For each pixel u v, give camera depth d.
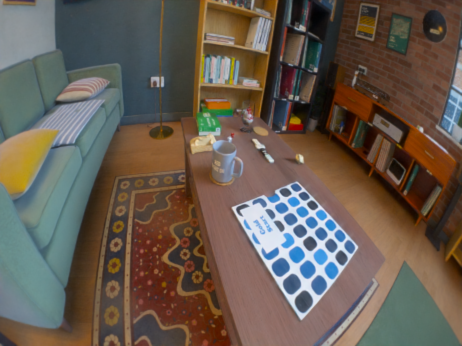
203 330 0.578
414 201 1.304
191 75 1.852
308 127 2.557
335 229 0.500
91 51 1.238
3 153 0.237
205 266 0.800
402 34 1.358
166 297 0.643
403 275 0.801
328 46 2.387
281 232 0.469
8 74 0.335
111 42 1.310
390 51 1.594
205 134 0.833
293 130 2.332
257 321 0.291
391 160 1.784
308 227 0.495
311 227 0.497
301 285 0.354
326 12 1.728
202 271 0.778
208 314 0.632
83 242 0.687
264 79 1.898
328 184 1.547
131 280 0.648
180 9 1.475
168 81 1.771
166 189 1.142
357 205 1.367
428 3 0.882
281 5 1.550
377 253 0.438
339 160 2.008
